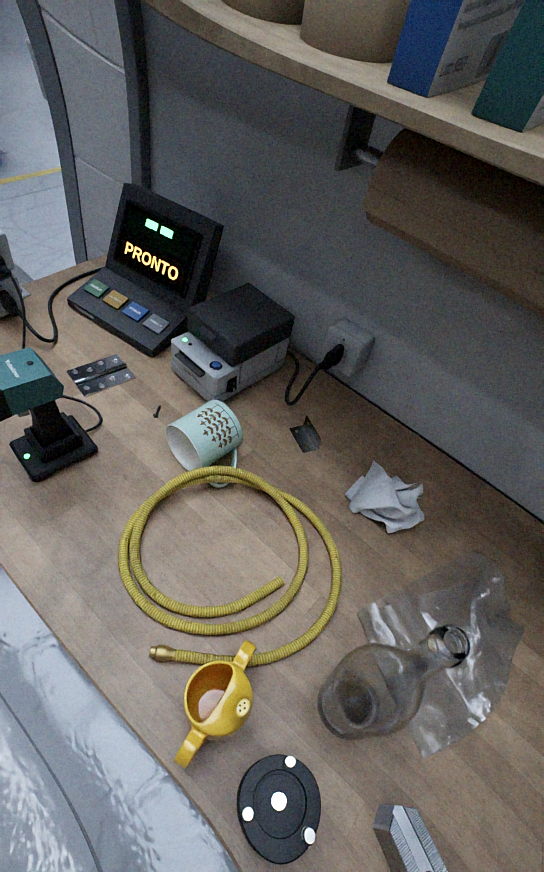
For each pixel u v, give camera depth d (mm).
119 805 1158
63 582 621
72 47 1029
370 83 411
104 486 723
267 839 461
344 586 678
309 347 973
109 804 1156
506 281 501
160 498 694
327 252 822
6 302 869
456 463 864
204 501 733
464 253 517
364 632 640
